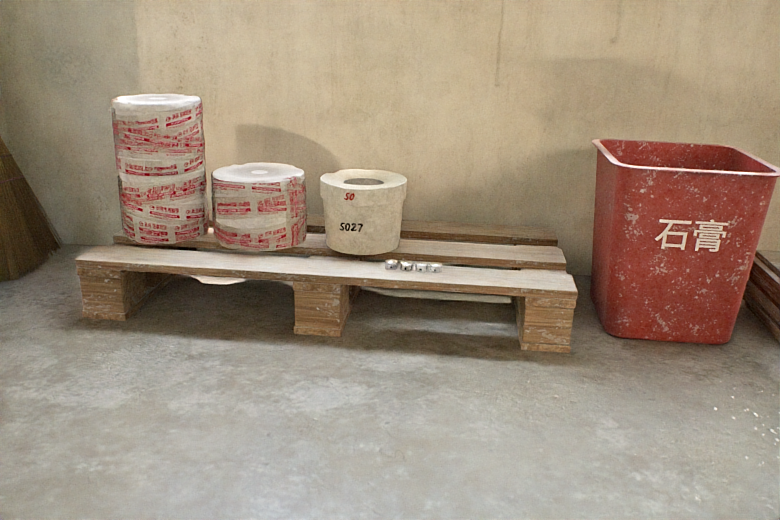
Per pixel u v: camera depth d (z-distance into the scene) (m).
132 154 1.485
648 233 1.363
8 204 1.650
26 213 1.709
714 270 1.376
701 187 1.318
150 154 1.472
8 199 1.652
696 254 1.368
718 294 1.394
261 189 1.468
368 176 1.584
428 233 1.679
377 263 1.462
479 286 1.364
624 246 1.384
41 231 1.754
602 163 1.507
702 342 1.437
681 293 1.402
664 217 1.348
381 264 1.457
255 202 1.481
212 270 1.413
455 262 1.524
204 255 1.480
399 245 1.577
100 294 1.461
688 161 1.589
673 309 1.416
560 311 1.364
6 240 1.623
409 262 1.427
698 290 1.395
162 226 1.527
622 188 1.350
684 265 1.379
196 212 1.563
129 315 1.487
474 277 1.400
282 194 1.490
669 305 1.414
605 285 1.469
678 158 1.590
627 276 1.402
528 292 1.357
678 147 1.583
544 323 1.376
